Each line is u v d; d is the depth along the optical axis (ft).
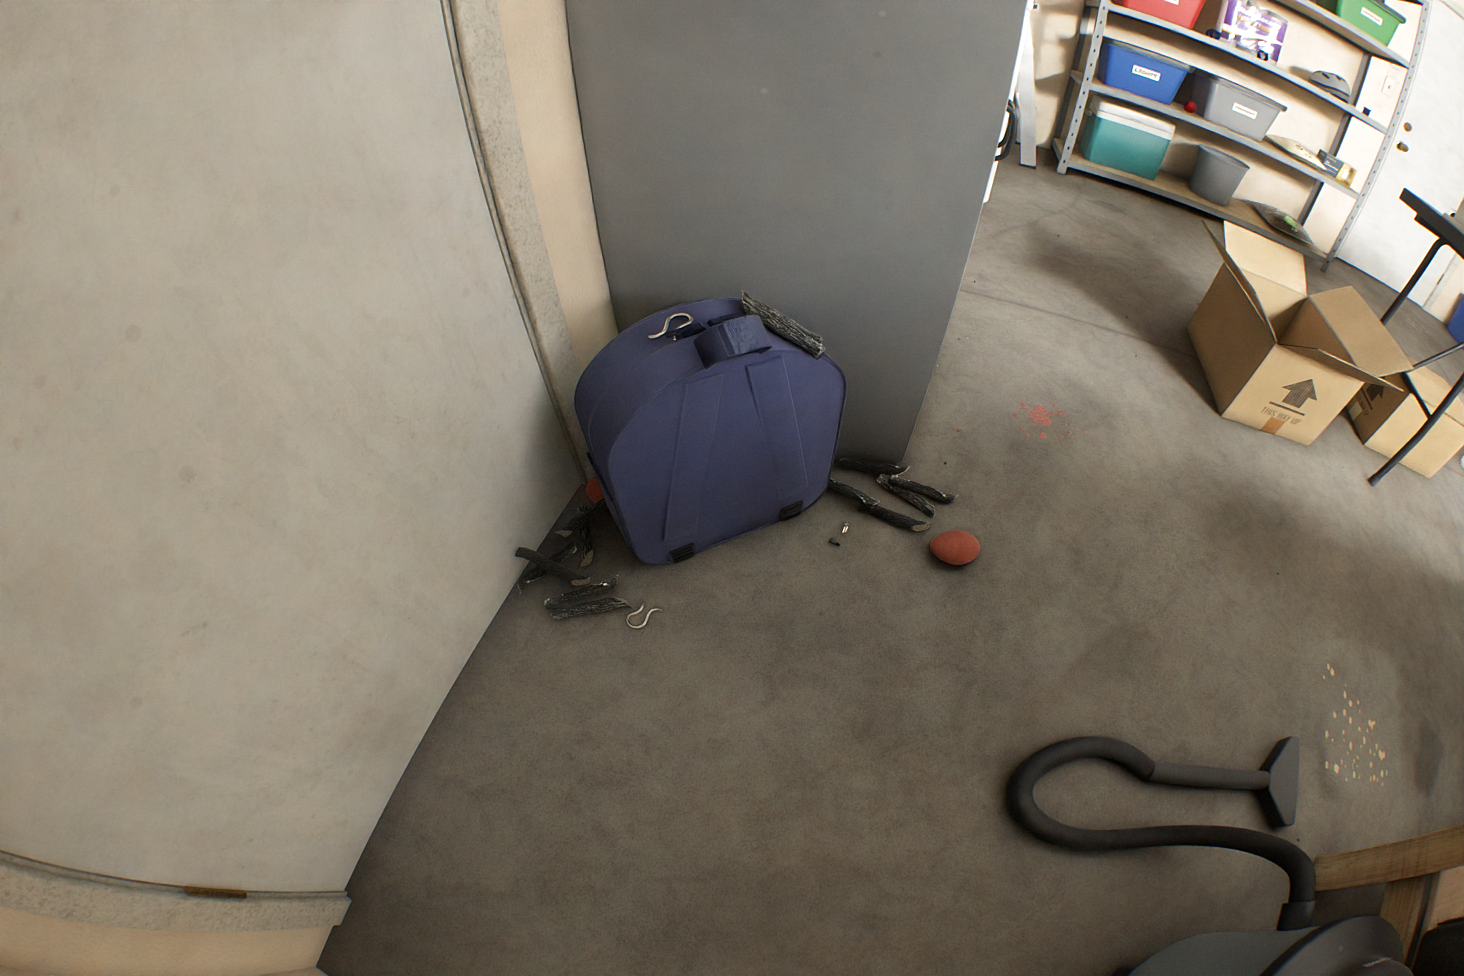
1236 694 2.312
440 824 2.003
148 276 0.761
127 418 0.815
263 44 0.716
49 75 0.270
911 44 1.426
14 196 0.353
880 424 2.985
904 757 2.273
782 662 2.578
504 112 1.564
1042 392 3.768
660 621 2.707
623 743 2.317
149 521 0.921
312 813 1.541
